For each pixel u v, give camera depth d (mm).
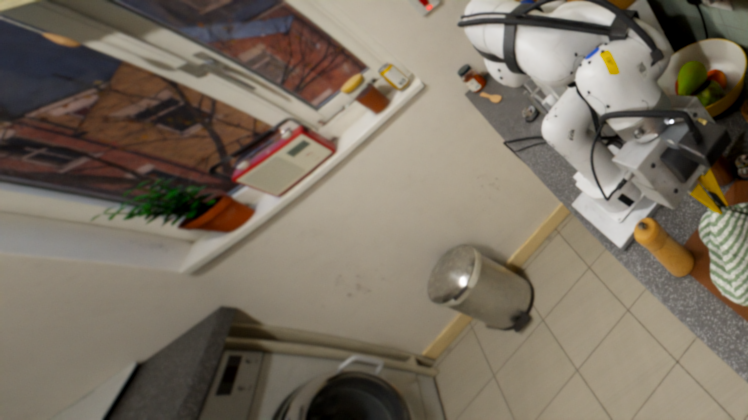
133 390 1165
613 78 444
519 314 1843
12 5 978
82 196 1186
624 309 1738
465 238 1840
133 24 1128
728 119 1003
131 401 1135
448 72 1575
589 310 1792
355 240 1500
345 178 1415
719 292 729
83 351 1171
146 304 1201
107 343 1189
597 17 501
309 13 1335
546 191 2092
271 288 1365
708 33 1181
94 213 1186
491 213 1902
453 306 1614
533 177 2012
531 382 1650
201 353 1165
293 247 1368
